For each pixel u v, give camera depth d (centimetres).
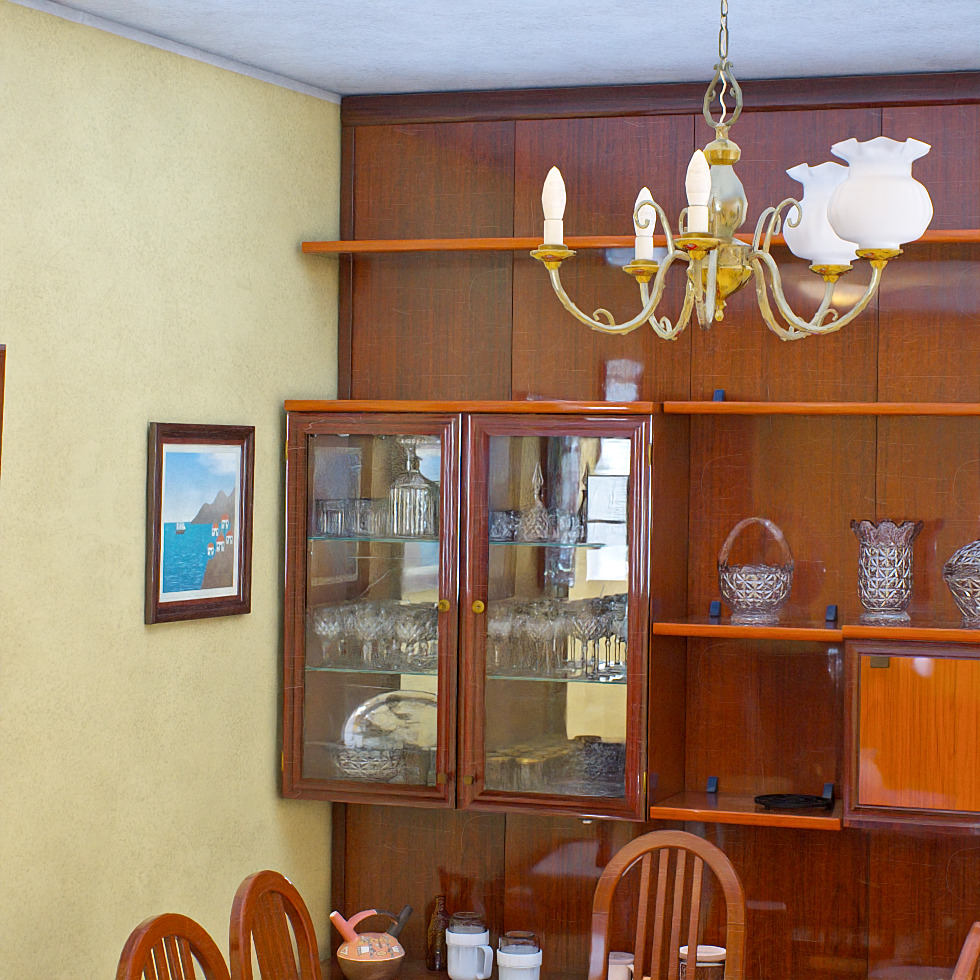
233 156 561.4
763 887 578.0
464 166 601.7
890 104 565.1
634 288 587.3
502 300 598.7
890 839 567.7
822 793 573.0
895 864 567.4
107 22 510.1
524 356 596.9
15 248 480.4
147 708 530.5
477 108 599.1
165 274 534.1
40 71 487.3
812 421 572.9
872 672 535.1
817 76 571.6
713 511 581.2
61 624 498.3
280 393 585.1
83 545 505.4
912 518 565.2
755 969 578.9
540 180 595.1
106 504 513.4
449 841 604.9
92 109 505.4
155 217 529.7
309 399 599.3
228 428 555.4
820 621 567.0
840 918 571.9
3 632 479.1
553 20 503.4
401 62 559.9
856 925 570.6
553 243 347.3
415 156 606.0
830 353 571.3
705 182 325.5
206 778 555.3
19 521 483.5
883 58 544.9
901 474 566.0
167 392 535.8
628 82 584.8
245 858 573.3
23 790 486.6
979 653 526.6
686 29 511.7
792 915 575.8
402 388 607.9
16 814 484.5
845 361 570.1
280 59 558.0
